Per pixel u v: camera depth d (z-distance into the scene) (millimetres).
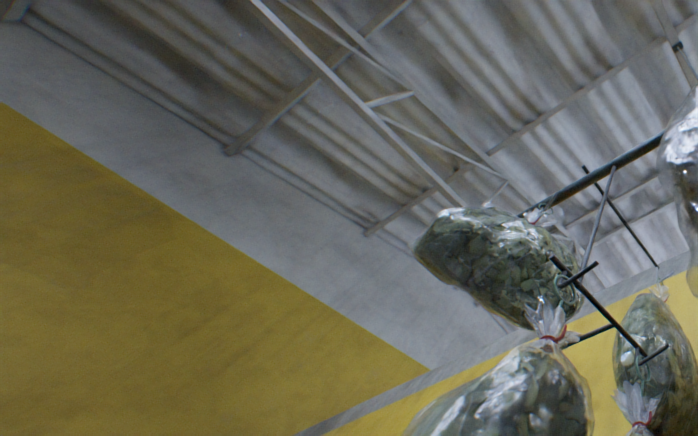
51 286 1999
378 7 2633
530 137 3290
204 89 2776
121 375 2077
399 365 3464
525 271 519
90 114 2390
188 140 2778
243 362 2538
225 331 2523
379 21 2454
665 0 2653
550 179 3833
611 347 1141
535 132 3234
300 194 3322
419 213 3687
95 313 2087
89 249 2162
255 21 2577
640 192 4100
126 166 2436
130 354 2135
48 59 2330
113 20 2465
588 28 2713
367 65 2717
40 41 2332
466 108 3173
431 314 3993
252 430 2440
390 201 3767
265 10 1958
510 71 2860
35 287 1955
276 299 2847
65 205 2152
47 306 1963
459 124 3128
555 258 377
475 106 3209
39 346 1894
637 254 4225
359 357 3191
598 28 2751
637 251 4218
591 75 2960
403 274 3897
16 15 2242
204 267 2564
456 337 4152
